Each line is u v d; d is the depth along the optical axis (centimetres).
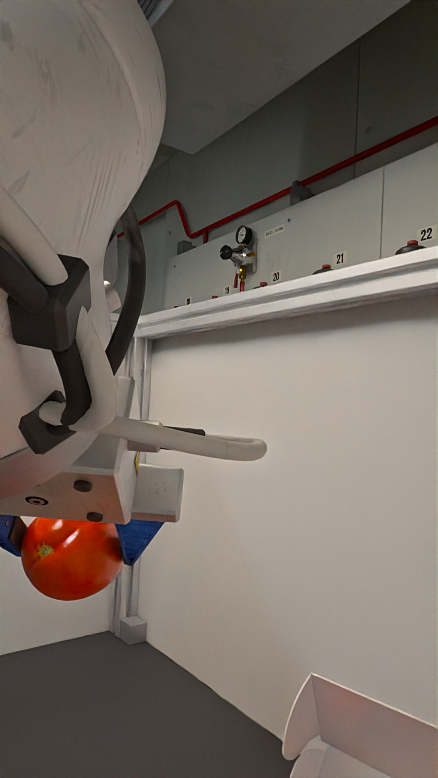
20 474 13.2
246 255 152.0
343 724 38.5
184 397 94.0
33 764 62.9
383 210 118.2
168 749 67.0
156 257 234.5
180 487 21.9
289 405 73.2
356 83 143.5
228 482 82.5
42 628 94.2
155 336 100.6
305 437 70.4
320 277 64.9
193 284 183.7
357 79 143.4
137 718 73.4
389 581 58.9
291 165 163.4
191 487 90.4
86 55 10.0
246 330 81.7
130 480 19.2
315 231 135.6
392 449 59.8
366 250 121.4
